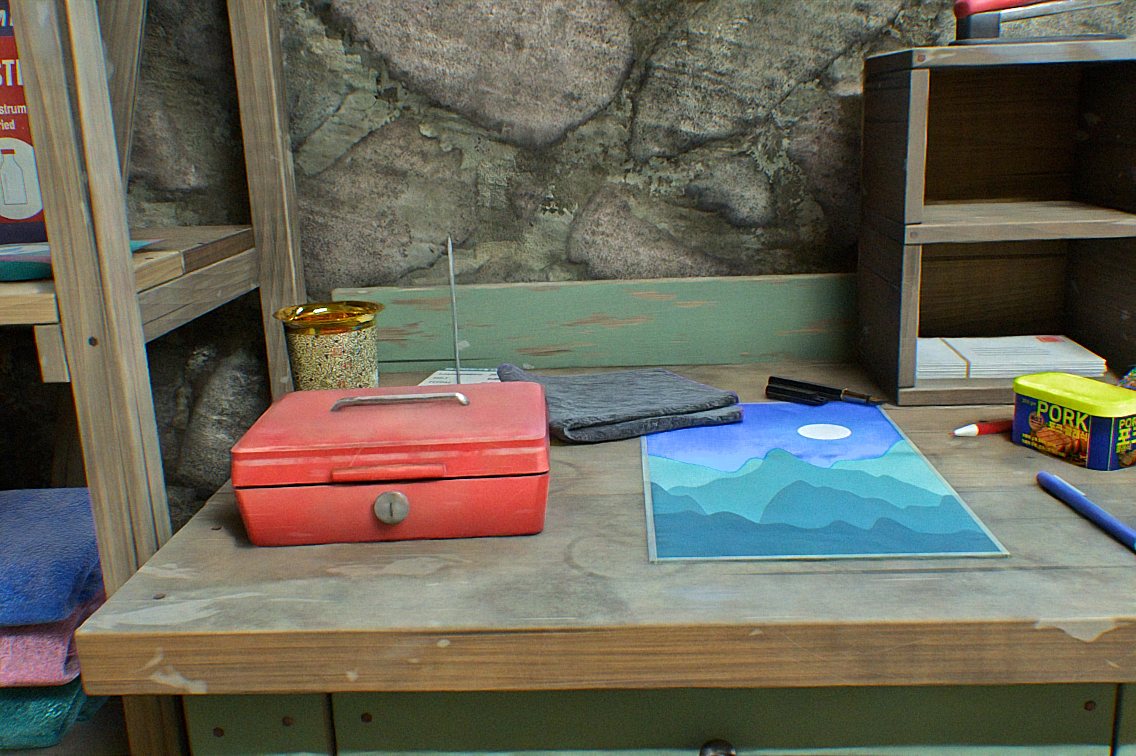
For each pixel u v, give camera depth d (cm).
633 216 111.0
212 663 56.9
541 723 62.7
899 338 90.5
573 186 111.7
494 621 56.2
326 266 112.7
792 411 91.2
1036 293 104.8
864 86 100.6
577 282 108.3
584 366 109.7
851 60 106.7
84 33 65.7
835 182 108.3
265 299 107.3
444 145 110.3
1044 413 78.0
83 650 57.1
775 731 62.2
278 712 63.2
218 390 116.6
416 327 109.3
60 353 69.5
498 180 111.7
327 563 64.3
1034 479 73.6
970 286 104.9
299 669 56.8
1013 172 102.0
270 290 107.0
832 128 106.6
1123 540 62.4
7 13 91.4
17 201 93.4
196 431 117.7
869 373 101.7
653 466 78.6
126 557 73.1
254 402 116.3
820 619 55.1
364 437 65.4
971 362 93.4
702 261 111.7
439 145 110.0
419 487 65.5
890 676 55.5
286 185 104.8
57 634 87.2
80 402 70.3
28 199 93.3
